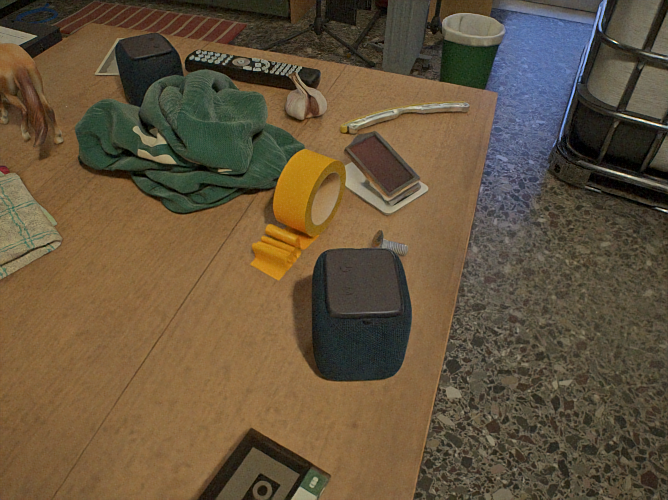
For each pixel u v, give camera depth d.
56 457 0.405
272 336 0.495
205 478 0.399
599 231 1.798
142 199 0.627
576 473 1.201
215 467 0.406
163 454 0.411
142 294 0.524
